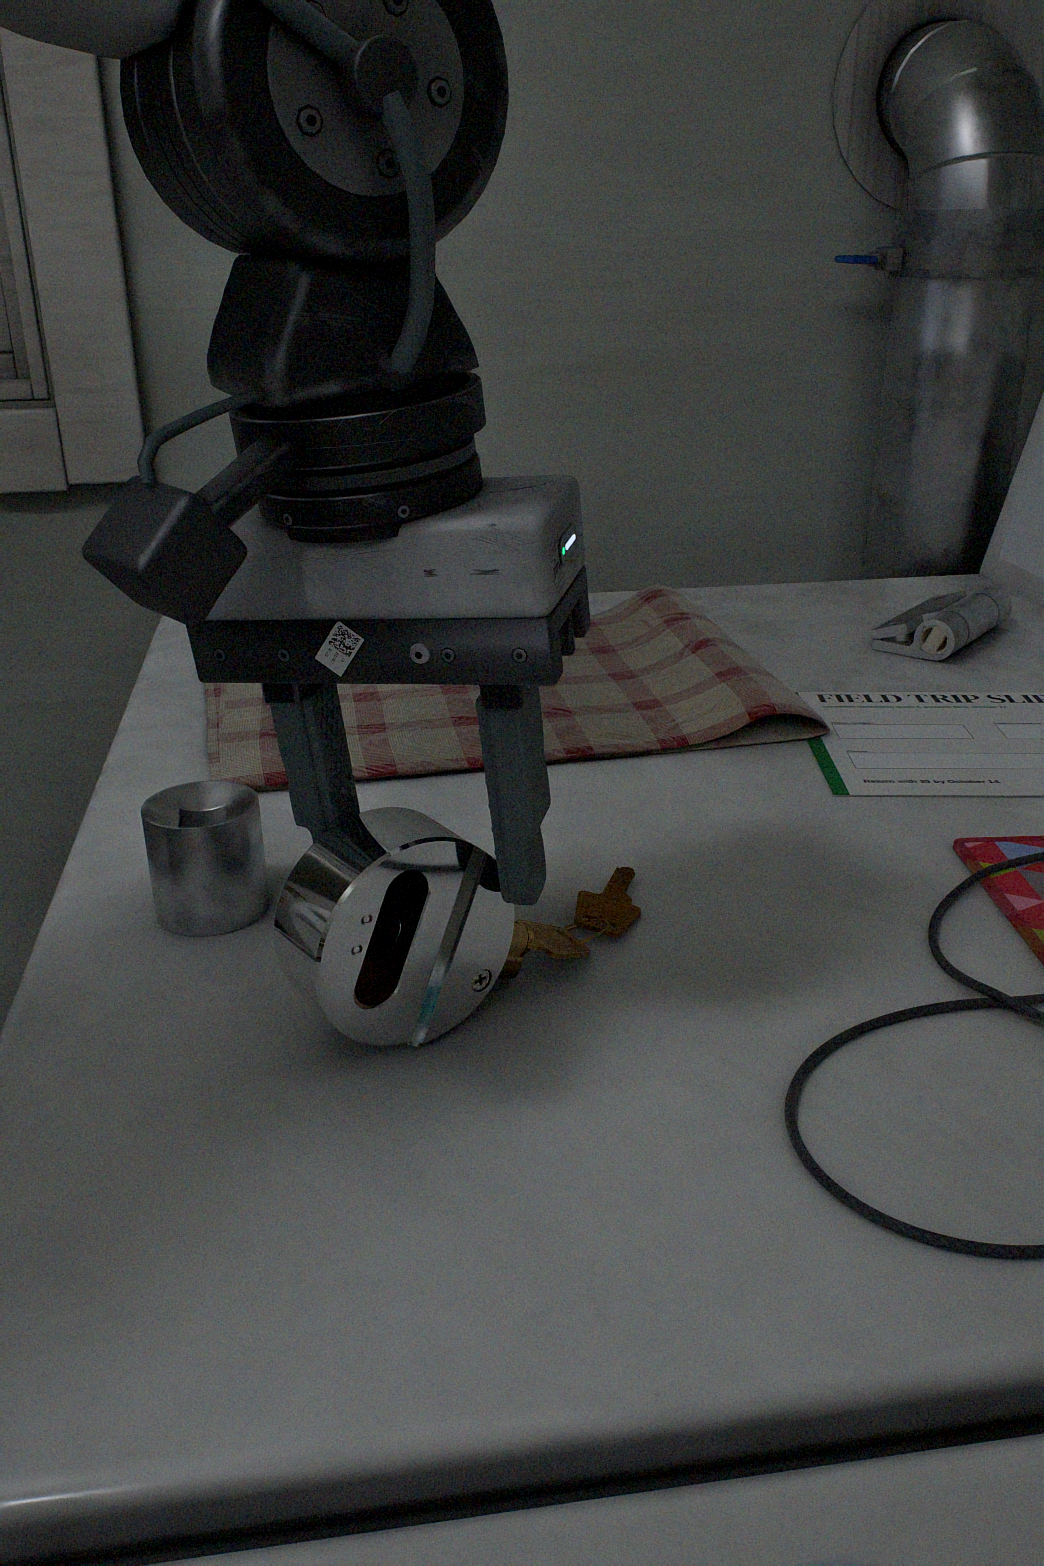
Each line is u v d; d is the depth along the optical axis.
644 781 0.607
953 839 0.548
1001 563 0.928
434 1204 0.347
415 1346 0.304
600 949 0.468
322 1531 0.288
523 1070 0.402
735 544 1.088
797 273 1.004
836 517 1.092
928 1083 0.394
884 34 0.940
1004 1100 0.386
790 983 0.446
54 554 1.006
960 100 0.877
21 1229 0.340
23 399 0.957
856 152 0.971
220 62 0.266
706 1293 0.318
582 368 1.009
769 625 0.837
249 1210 0.346
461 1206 0.346
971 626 0.772
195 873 0.467
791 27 0.932
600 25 0.912
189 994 0.443
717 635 0.746
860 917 0.488
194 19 0.265
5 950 1.141
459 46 0.288
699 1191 0.351
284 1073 0.401
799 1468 0.302
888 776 0.607
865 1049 0.410
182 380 0.968
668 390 1.026
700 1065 0.403
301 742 0.391
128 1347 0.304
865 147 0.970
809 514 1.087
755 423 1.048
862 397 1.052
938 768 0.616
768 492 1.074
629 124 0.942
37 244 0.903
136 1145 0.370
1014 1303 0.314
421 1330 0.308
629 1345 0.303
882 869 0.523
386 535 0.335
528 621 0.338
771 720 0.672
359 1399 0.290
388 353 0.314
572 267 0.977
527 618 0.338
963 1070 0.400
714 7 0.919
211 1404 0.289
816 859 0.532
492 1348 0.303
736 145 0.959
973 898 0.501
